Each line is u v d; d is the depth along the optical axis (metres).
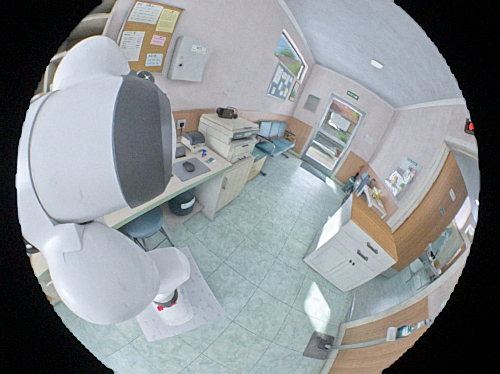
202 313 0.407
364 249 0.909
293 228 1.776
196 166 0.909
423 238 0.794
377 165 2.269
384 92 1.648
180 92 0.917
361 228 0.913
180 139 1.145
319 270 1.285
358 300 0.997
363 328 0.470
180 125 1.097
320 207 2.358
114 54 0.051
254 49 1.144
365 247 0.901
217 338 0.595
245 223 1.620
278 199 2.166
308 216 2.061
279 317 0.842
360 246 0.935
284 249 1.476
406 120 1.356
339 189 3.309
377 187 1.918
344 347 0.396
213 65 0.966
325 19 0.745
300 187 2.675
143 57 0.477
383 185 1.724
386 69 0.937
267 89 1.896
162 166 0.076
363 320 0.554
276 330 0.732
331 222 1.506
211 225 1.452
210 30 0.661
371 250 0.860
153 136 0.064
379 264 0.801
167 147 0.077
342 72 2.215
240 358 0.474
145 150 0.062
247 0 0.541
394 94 1.376
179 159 0.916
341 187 3.473
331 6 0.448
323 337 0.647
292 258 1.401
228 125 1.064
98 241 0.054
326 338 0.632
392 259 0.701
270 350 0.562
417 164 0.922
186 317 0.363
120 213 0.461
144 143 0.061
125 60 0.079
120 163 0.053
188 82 0.909
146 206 0.554
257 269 1.206
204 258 1.140
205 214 1.521
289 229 1.742
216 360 0.422
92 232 0.054
